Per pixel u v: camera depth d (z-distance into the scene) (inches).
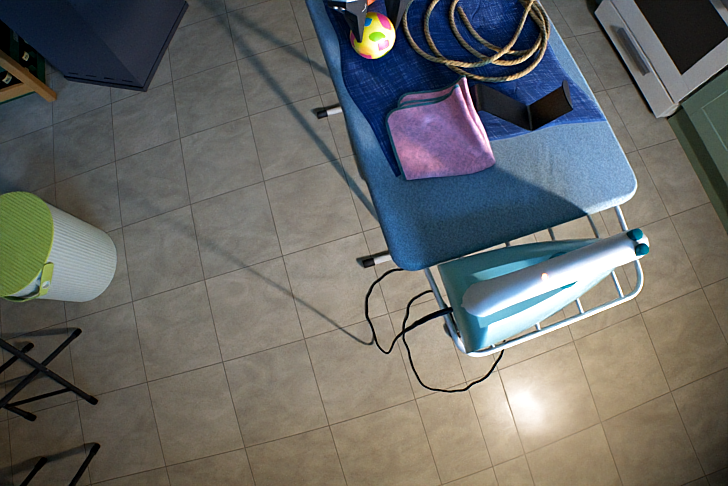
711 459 45.97
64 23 47.51
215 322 52.45
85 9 45.60
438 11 22.42
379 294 52.89
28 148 60.25
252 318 52.49
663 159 56.82
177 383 50.49
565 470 46.44
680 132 56.73
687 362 49.18
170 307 53.07
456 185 19.62
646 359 49.52
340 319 52.21
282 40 63.63
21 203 42.12
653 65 54.40
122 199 57.29
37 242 40.84
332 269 53.87
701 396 47.98
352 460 47.72
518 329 16.43
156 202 56.99
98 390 50.33
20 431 49.02
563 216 19.16
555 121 20.41
